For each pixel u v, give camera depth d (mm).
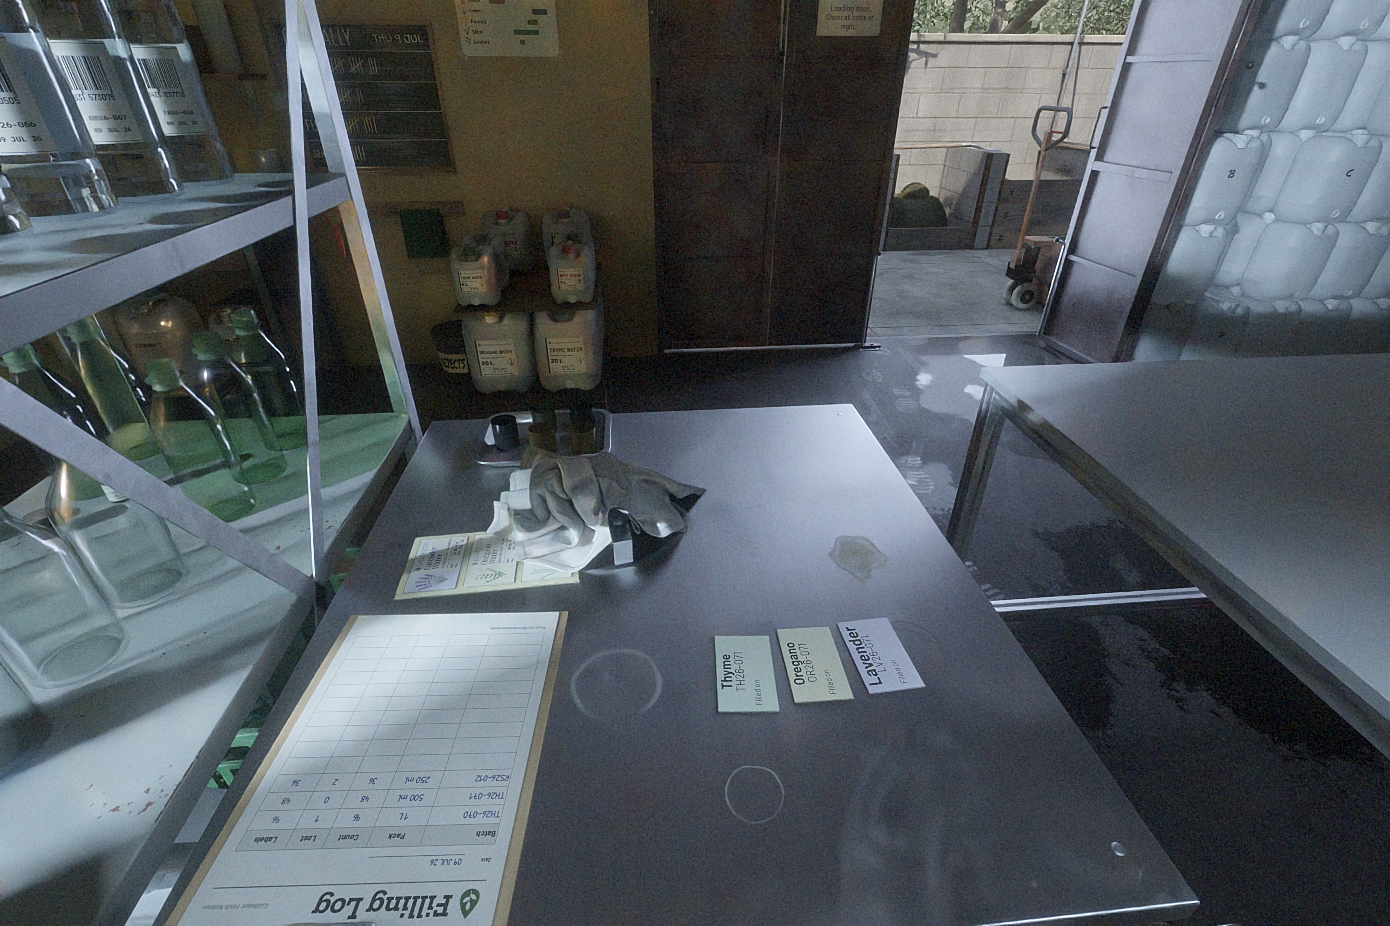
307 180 794
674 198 3255
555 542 758
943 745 548
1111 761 1475
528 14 2755
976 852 472
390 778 516
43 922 414
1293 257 3106
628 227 3247
